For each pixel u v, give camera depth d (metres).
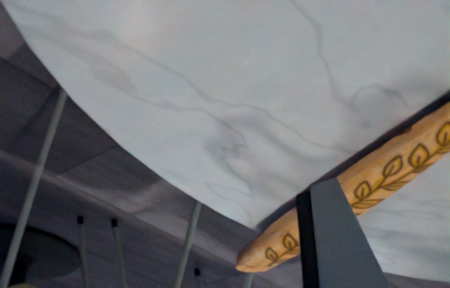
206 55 0.254
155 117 0.286
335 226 0.077
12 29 1.389
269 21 0.238
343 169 0.317
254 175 0.323
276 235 0.346
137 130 0.294
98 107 0.281
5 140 1.732
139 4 0.232
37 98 1.584
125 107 0.281
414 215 0.354
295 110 0.280
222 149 0.305
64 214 2.059
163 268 2.372
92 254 2.293
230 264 2.332
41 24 0.240
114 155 1.780
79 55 0.254
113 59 0.256
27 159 1.806
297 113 0.282
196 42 0.248
